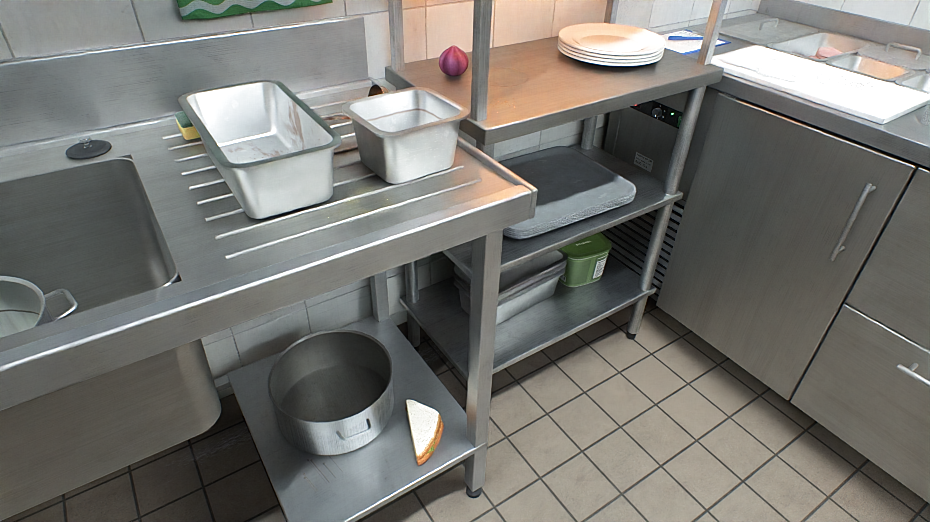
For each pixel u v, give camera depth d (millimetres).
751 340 1615
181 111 1080
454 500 1450
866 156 1220
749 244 1525
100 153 1002
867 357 1354
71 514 1397
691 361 1860
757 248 1508
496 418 1659
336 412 1390
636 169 1720
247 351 1543
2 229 957
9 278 884
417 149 913
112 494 1442
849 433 1454
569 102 1182
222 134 1026
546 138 1774
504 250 1365
